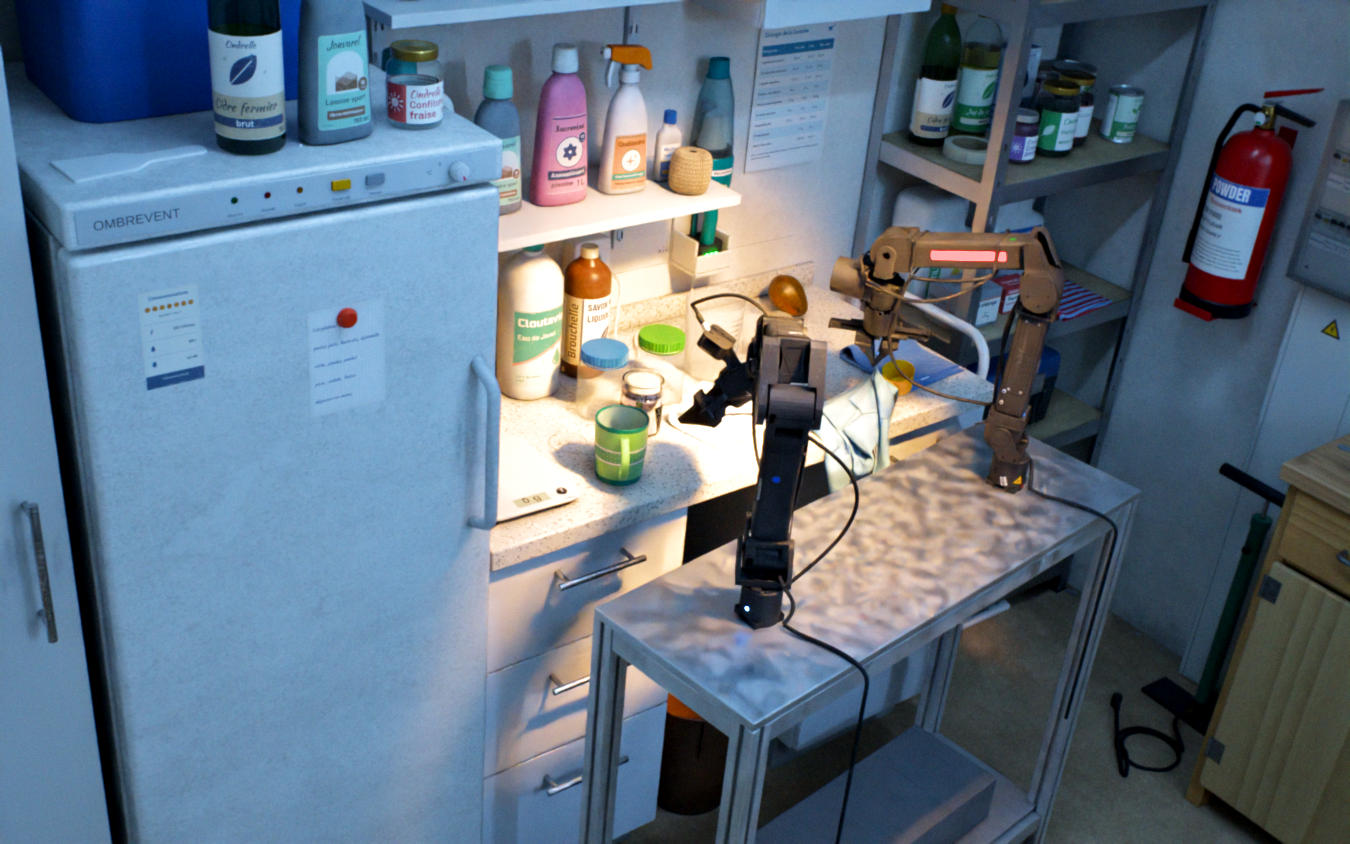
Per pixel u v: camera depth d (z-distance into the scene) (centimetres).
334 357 186.1
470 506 211.3
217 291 172.4
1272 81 306.6
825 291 320.2
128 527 179.1
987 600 229.6
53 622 180.5
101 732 206.4
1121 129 322.9
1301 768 288.7
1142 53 330.0
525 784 255.9
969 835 280.8
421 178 182.2
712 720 200.5
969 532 238.9
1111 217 347.1
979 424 271.7
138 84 180.8
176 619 189.2
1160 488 354.1
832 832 264.7
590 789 229.3
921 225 317.4
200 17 181.6
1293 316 308.2
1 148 156.6
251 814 211.9
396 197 184.1
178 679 193.6
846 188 319.0
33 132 176.0
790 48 290.8
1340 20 292.1
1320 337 304.4
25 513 176.7
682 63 276.8
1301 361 309.1
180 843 206.2
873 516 240.9
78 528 187.4
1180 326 338.8
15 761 191.2
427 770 230.2
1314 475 271.2
